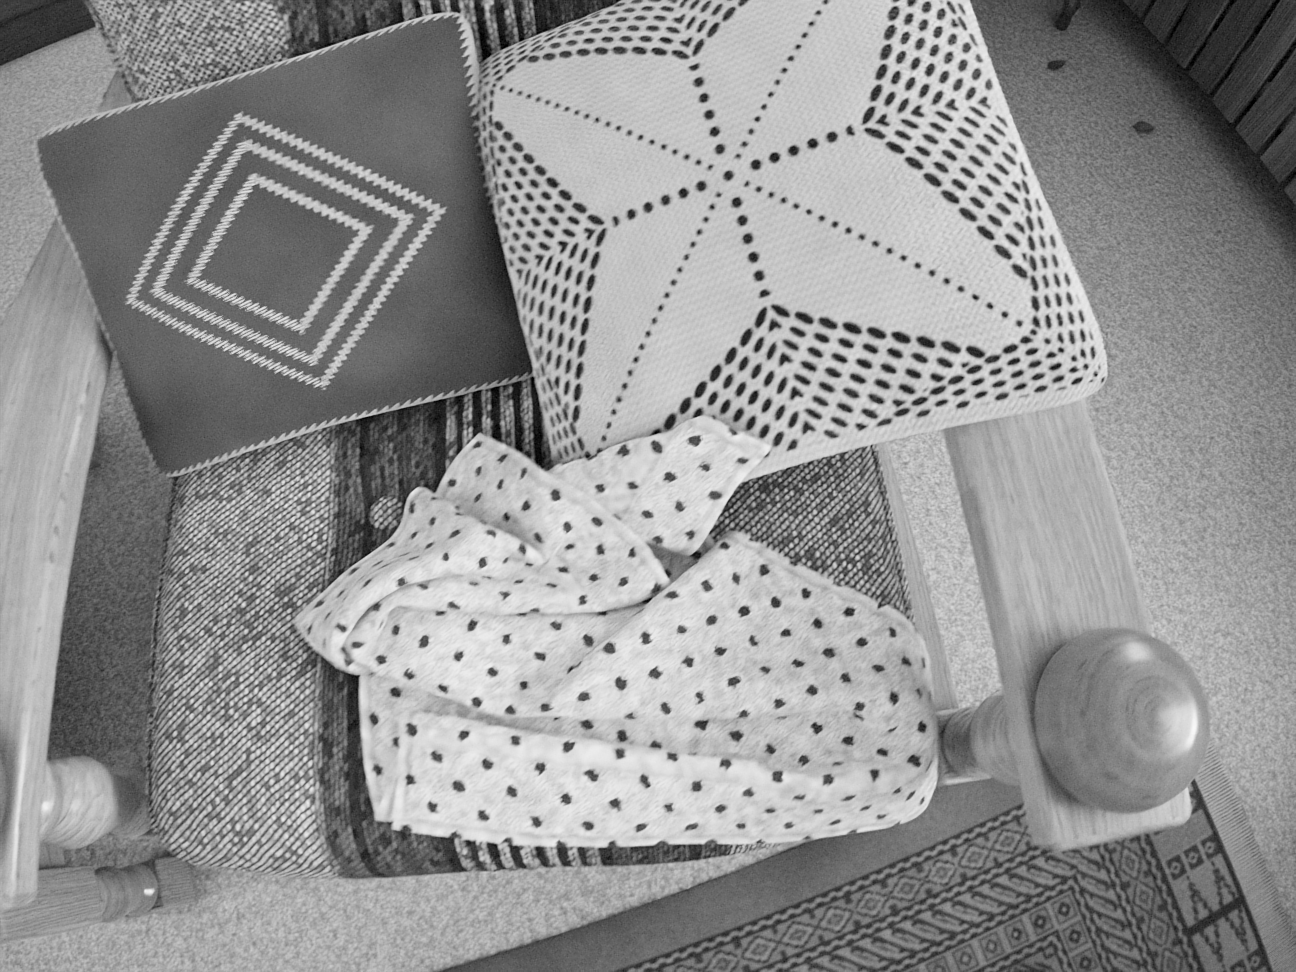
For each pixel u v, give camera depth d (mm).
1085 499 464
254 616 533
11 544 462
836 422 456
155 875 798
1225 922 815
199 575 543
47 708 441
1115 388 1097
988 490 467
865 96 412
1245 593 977
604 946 835
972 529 473
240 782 492
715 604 513
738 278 445
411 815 471
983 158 405
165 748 501
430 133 501
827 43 417
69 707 942
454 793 472
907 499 1036
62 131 469
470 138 519
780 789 470
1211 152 1288
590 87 468
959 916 837
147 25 492
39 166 475
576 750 477
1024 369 416
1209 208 1234
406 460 588
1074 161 1268
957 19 415
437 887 866
